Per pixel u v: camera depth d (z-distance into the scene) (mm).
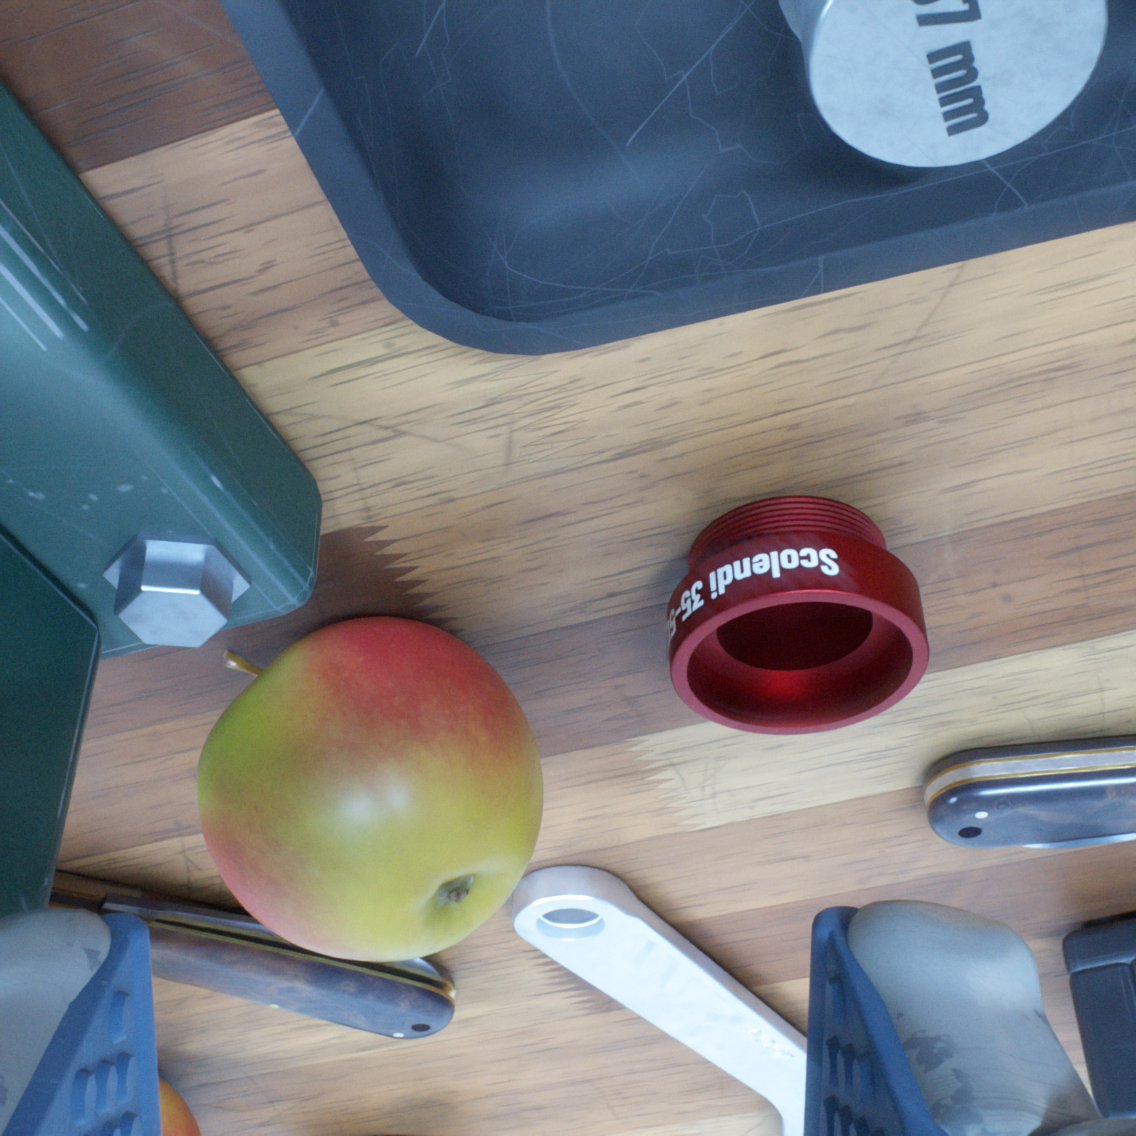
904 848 408
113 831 395
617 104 239
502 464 300
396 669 304
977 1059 99
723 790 386
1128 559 324
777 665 323
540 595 329
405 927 302
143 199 253
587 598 330
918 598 304
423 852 297
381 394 286
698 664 318
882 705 316
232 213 256
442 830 297
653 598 330
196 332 268
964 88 199
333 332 275
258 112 242
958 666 350
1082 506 312
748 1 227
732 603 292
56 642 269
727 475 303
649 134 243
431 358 279
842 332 277
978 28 193
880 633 314
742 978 461
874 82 198
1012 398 289
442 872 300
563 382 284
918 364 283
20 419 248
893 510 311
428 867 298
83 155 247
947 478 305
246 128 244
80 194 244
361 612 332
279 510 279
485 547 317
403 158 231
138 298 252
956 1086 96
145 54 234
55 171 239
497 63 233
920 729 368
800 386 286
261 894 304
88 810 387
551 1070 507
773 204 240
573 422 292
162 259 262
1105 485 307
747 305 241
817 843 405
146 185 251
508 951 446
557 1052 497
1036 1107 95
